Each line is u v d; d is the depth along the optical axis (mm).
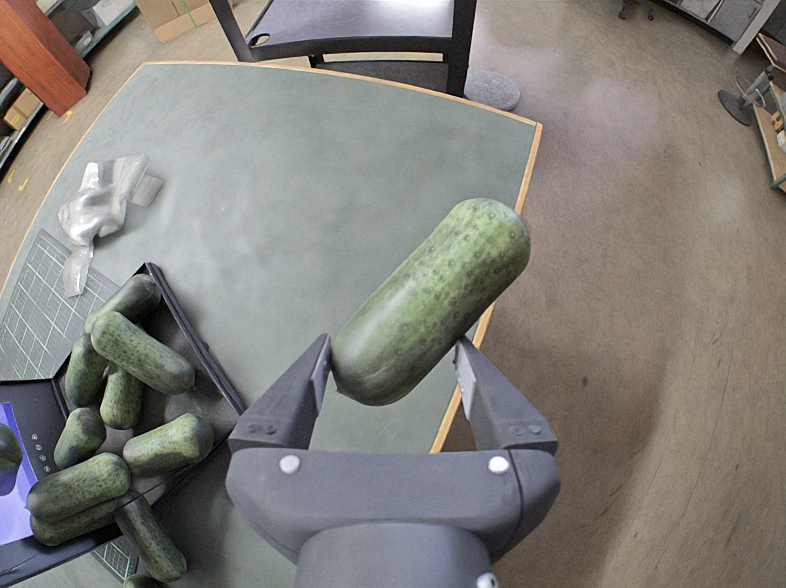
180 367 335
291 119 506
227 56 1778
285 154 484
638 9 1855
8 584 116
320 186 462
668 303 1159
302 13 822
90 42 2001
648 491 946
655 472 966
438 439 358
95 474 249
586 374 1109
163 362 324
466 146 469
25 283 456
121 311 350
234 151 495
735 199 1287
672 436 1000
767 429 929
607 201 1309
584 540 919
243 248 441
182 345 385
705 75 1602
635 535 896
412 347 164
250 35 803
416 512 74
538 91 1517
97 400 367
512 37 1672
